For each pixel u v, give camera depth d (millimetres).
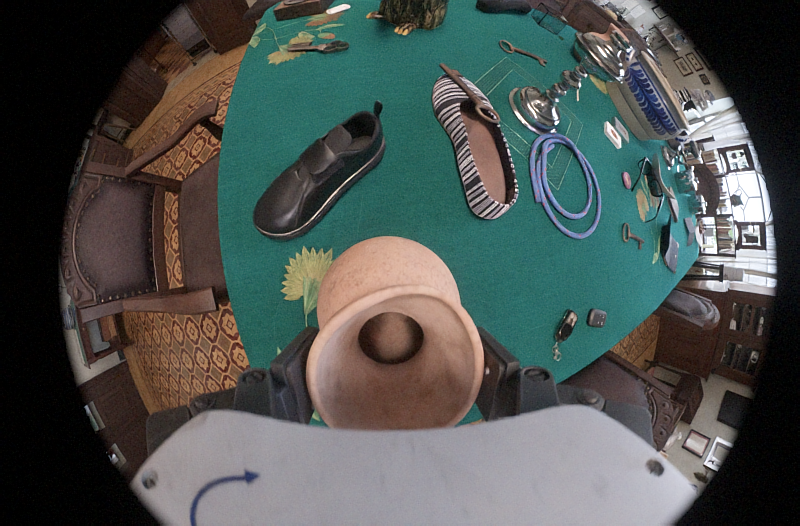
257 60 205
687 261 475
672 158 375
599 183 328
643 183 366
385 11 214
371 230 269
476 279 294
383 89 256
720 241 586
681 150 307
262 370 57
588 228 325
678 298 549
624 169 346
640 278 371
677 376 1083
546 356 324
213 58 636
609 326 353
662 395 275
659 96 171
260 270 247
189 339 839
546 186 296
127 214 199
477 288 295
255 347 246
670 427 174
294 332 260
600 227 331
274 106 230
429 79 265
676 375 1108
